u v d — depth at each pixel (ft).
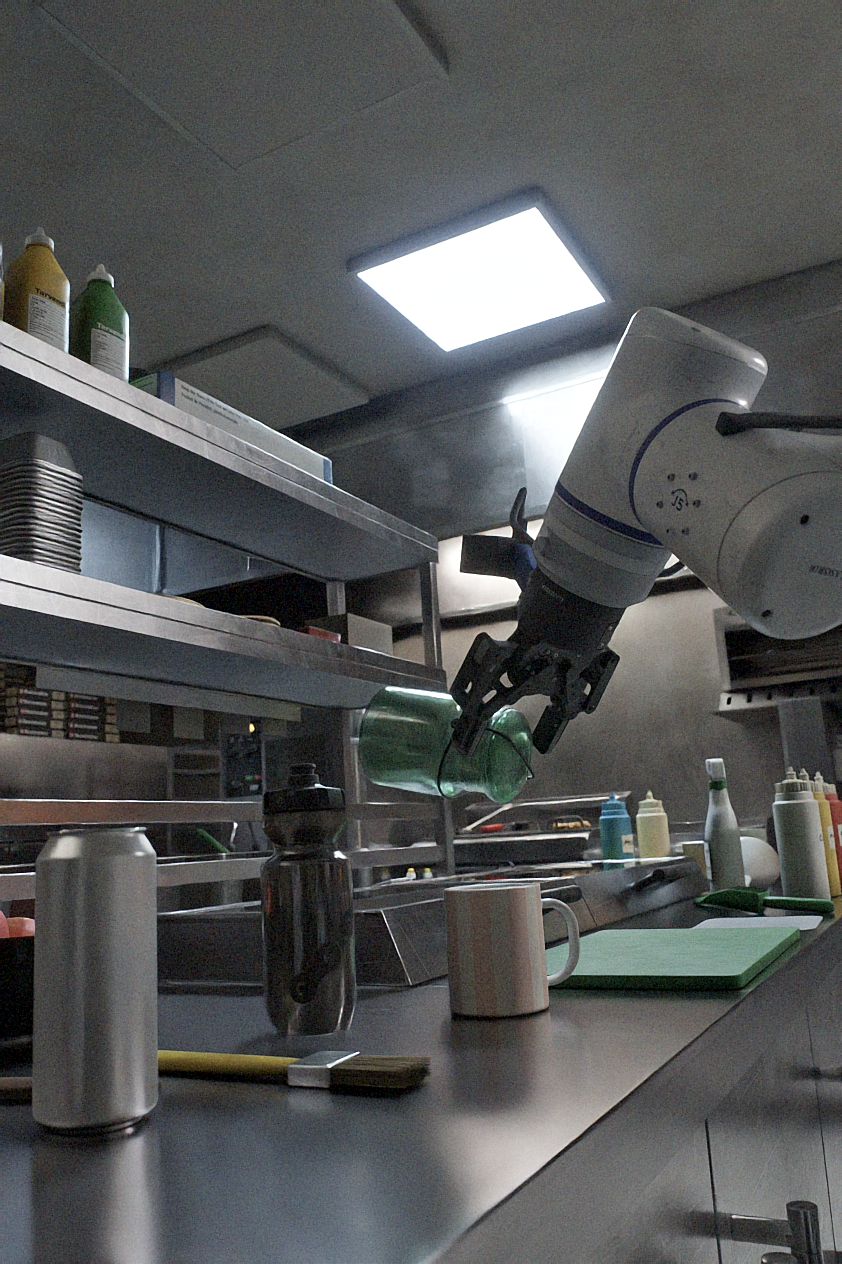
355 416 12.427
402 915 3.336
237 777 13.424
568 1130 1.547
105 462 5.038
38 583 3.949
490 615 15.476
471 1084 1.878
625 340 2.183
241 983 3.510
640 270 9.768
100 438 4.746
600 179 8.352
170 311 10.010
